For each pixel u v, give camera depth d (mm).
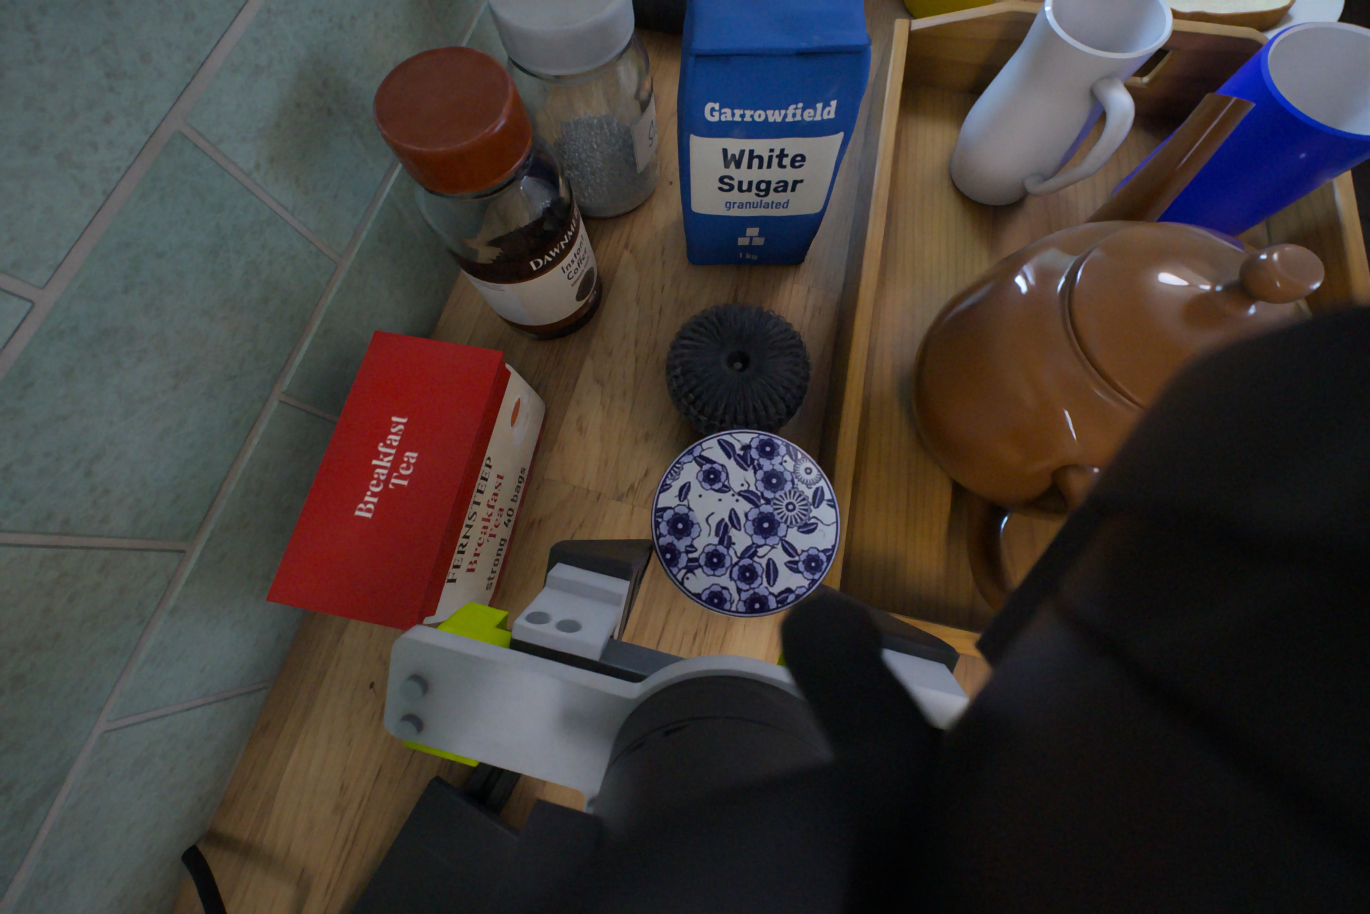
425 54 190
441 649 101
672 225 332
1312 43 241
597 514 280
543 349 309
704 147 229
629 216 335
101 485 165
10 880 167
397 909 209
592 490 284
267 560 235
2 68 124
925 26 313
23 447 144
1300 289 135
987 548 220
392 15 228
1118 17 248
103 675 179
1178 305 154
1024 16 296
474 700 103
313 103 202
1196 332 152
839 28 188
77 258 146
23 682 158
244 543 221
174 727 211
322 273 226
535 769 105
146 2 147
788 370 260
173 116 160
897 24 317
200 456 193
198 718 221
